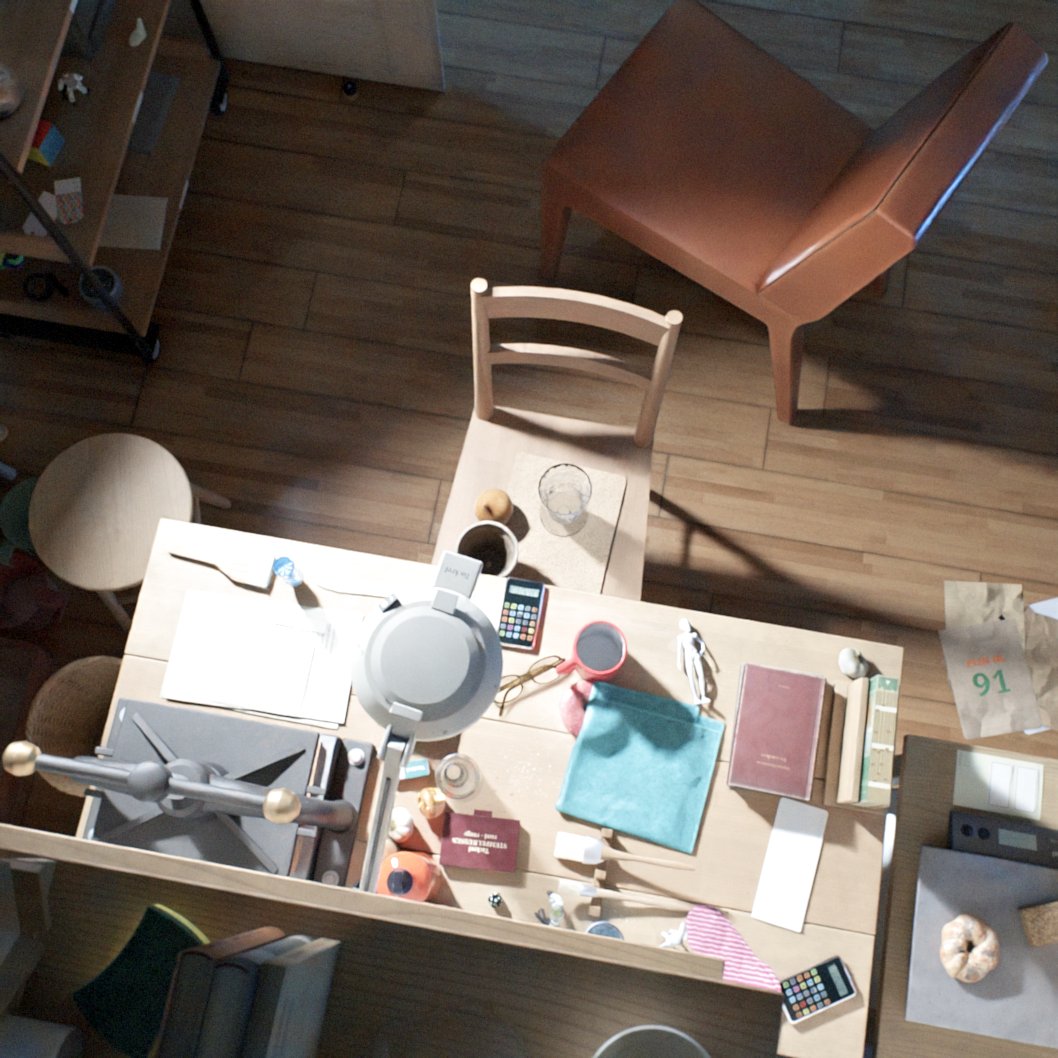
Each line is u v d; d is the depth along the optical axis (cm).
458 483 227.1
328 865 176.6
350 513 272.8
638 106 240.0
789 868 177.9
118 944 87.9
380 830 125.6
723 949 174.8
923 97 212.1
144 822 164.5
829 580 269.2
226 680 184.4
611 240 290.3
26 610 266.7
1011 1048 179.4
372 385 280.6
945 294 286.9
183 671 184.8
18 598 267.4
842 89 300.9
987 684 263.0
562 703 181.8
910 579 269.3
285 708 183.3
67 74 231.5
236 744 168.0
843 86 301.2
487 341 206.4
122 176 273.0
